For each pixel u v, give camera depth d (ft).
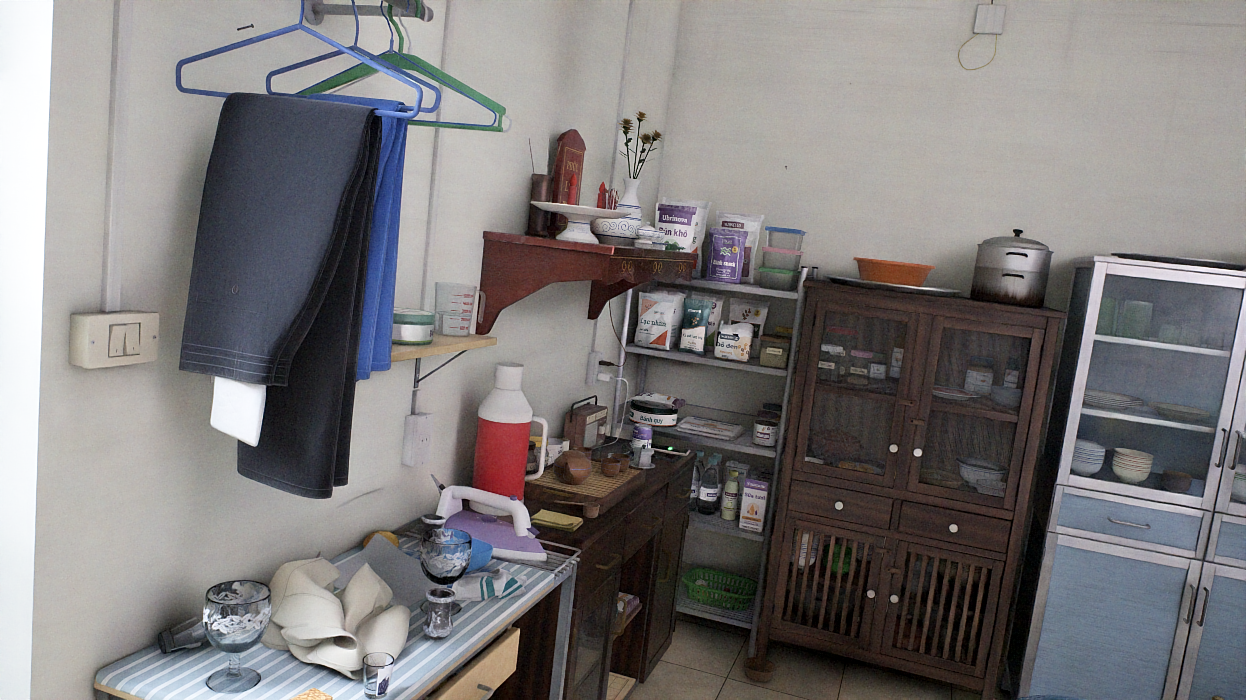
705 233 12.243
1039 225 10.894
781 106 11.775
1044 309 9.647
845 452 10.442
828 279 11.761
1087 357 9.507
